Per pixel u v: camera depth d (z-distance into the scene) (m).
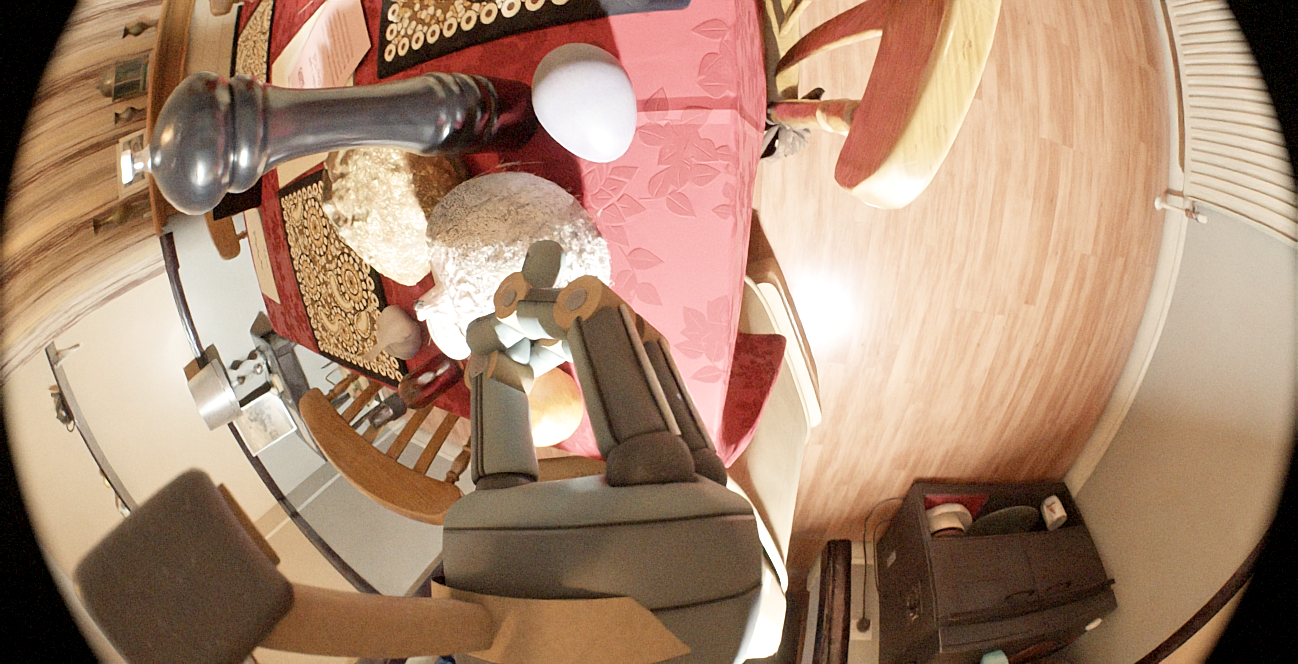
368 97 0.127
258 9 0.283
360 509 1.355
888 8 0.132
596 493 0.059
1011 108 0.569
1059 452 0.810
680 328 0.275
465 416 0.416
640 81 0.213
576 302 0.087
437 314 0.198
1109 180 0.482
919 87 0.107
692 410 0.089
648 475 0.059
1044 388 0.780
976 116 0.623
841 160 0.178
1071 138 0.510
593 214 0.261
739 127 0.232
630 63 0.209
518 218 0.183
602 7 0.193
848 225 0.858
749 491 0.469
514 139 0.233
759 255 0.967
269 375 1.115
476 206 0.181
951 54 0.091
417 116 0.155
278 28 0.288
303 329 0.541
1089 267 0.603
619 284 0.276
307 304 0.485
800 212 0.888
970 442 0.942
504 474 0.089
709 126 0.213
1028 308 0.736
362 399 0.624
